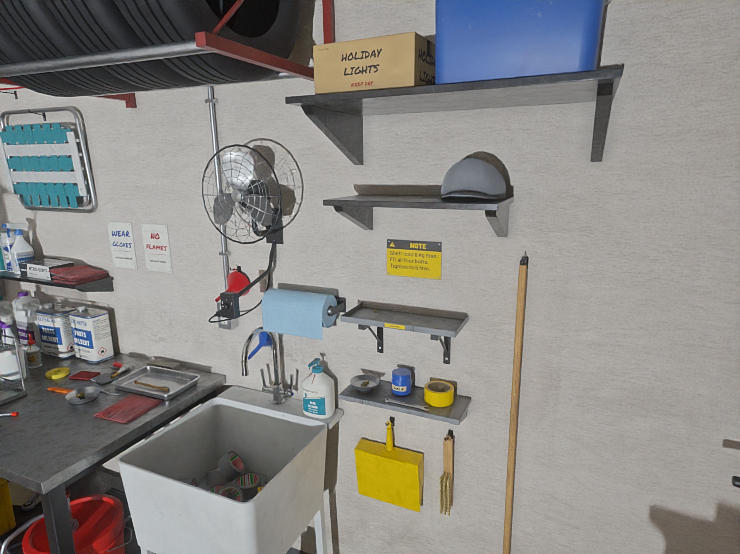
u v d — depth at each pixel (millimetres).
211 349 2144
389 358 1769
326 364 1896
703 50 1203
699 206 1274
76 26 1223
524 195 1448
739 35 1170
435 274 1619
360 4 1532
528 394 1577
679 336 1359
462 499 1768
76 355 2339
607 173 1345
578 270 1431
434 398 1597
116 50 1241
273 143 1778
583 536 1605
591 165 1357
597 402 1491
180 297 2155
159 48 1174
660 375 1401
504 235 1467
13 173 2366
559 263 1448
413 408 1589
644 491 1491
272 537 1531
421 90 1114
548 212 1430
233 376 2124
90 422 1763
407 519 1893
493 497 1713
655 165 1294
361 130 1608
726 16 1173
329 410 1835
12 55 1398
